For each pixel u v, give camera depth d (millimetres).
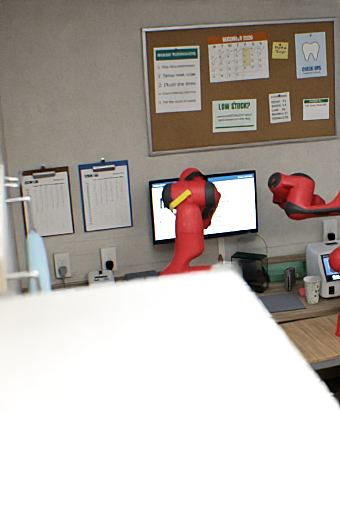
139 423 992
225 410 1020
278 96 4278
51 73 3921
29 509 831
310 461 915
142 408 1025
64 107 3985
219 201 3961
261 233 4474
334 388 4863
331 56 4303
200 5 4046
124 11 3944
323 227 4550
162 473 895
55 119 3988
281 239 4518
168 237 4227
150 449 939
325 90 4345
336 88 4355
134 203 4223
